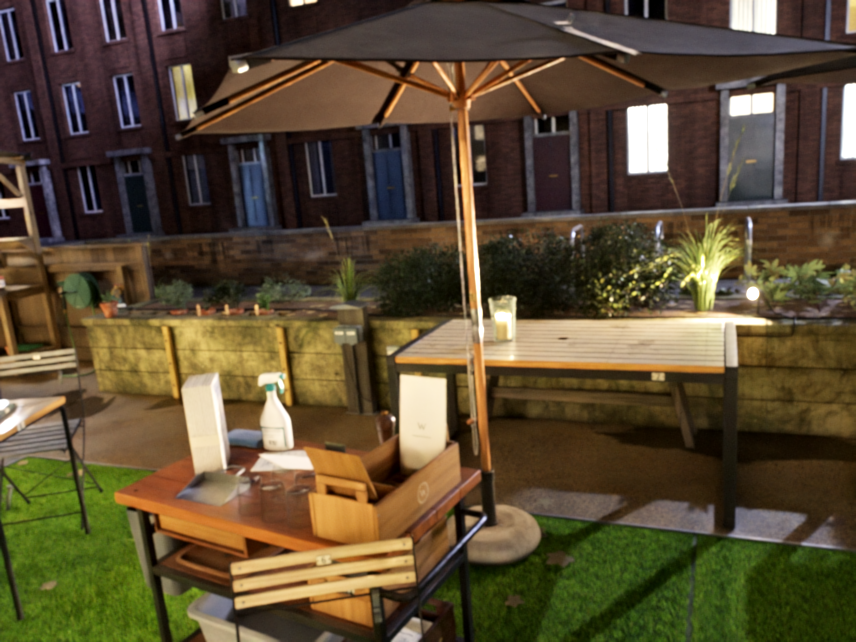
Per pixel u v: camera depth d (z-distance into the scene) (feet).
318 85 10.183
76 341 23.764
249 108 10.433
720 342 10.822
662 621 8.317
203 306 18.726
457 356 11.258
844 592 8.575
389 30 6.267
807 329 12.620
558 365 10.532
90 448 15.509
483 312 16.126
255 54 4.965
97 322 19.234
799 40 7.341
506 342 11.888
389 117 11.816
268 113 10.681
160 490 7.035
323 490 5.713
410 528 5.883
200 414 7.148
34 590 10.081
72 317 23.569
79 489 11.374
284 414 7.766
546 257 15.630
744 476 11.705
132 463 14.447
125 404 18.554
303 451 7.731
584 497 11.433
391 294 15.812
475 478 6.821
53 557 10.921
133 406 18.322
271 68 6.450
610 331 12.078
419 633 7.013
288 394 17.261
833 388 12.770
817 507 10.533
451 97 8.861
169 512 6.686
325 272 36.686
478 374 9.731
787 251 28.324
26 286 22.635
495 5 7.889
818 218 27.623
